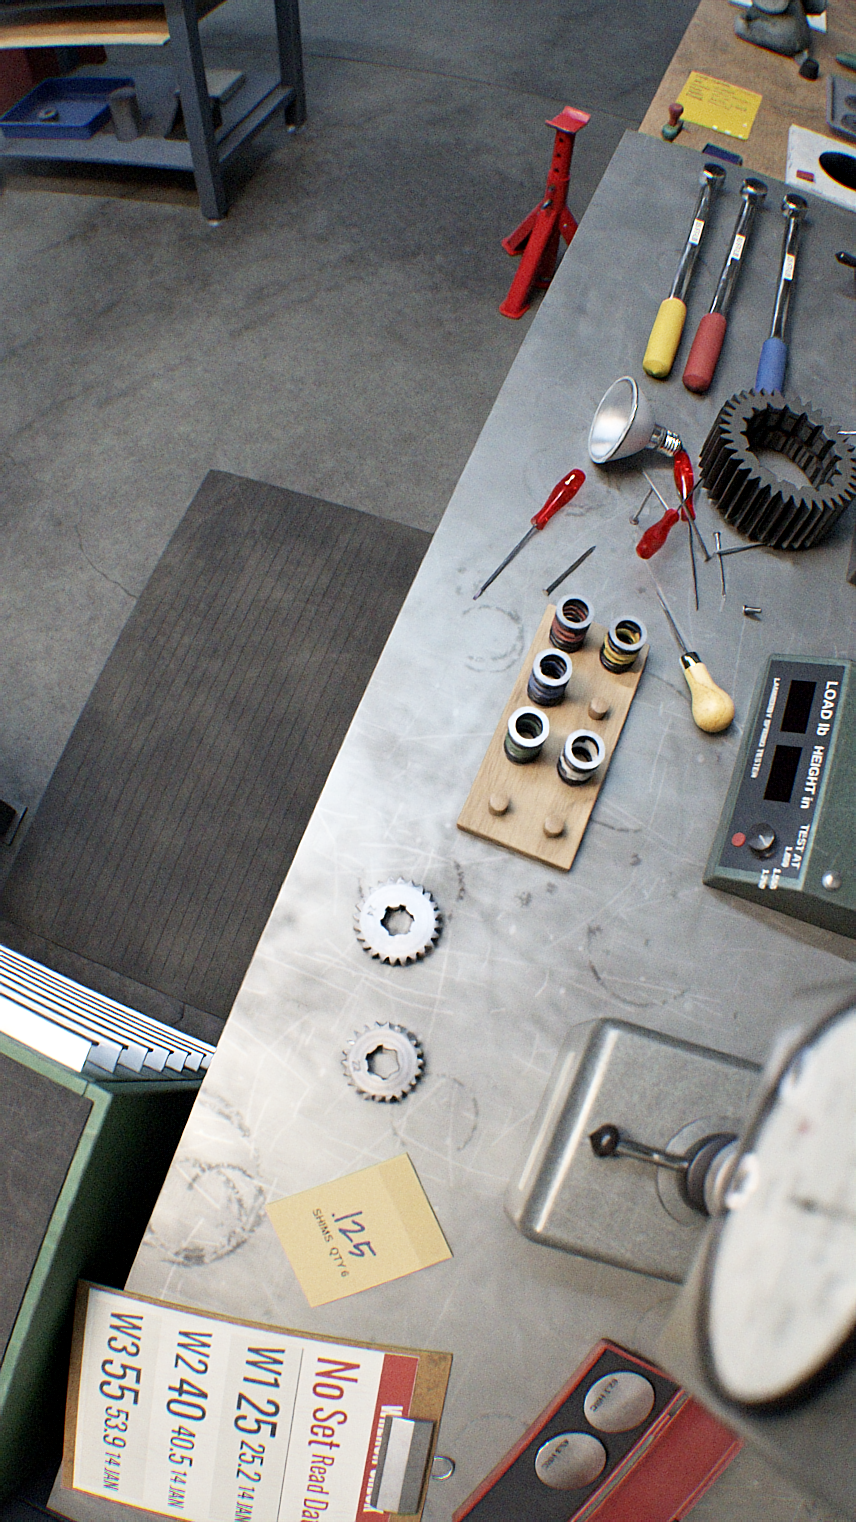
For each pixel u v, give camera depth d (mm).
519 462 915
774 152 1269
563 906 783
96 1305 663
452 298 2075
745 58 1387
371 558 1837
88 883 1630
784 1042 337
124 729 1718
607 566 881
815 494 829
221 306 2058
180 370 1993
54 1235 601
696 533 876
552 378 951
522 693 822
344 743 821
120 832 1660
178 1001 1582
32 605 1804
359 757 818
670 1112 610
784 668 810
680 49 1379
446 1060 743
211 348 2014
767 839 730
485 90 2400
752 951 774
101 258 2122
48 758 1707
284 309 2055
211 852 1654
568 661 775
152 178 2234
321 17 2573
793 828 740
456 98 2378
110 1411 631
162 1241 689
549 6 2644
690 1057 622
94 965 1595
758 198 1039
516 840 783
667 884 791
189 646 1771
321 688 1751
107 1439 622
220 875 1643
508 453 918
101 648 1777
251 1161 713
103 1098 636
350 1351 661
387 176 2231
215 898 1630
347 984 760
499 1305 681
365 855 792
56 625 1791
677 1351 294
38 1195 608
